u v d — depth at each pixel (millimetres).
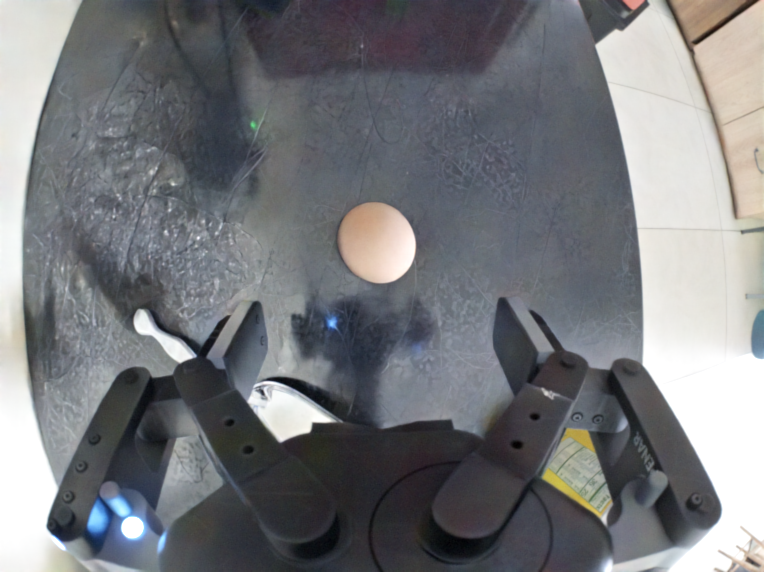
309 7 248
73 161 229
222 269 238
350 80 248
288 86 245
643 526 53
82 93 230
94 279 229
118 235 231
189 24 240
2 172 188
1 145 181
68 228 227
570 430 239
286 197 242
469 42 257
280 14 246
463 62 255
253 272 239
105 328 228
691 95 1251
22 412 201
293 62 245
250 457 62
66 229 227
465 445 72
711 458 1204
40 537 166
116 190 232
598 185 261
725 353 1218
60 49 229
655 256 1190
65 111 228
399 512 58
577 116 262
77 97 229
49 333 223
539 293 254
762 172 983
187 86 239
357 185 246
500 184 254
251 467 60
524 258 254
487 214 252
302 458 69
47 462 217
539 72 261
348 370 242
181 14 239
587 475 183
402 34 253
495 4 261
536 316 127
